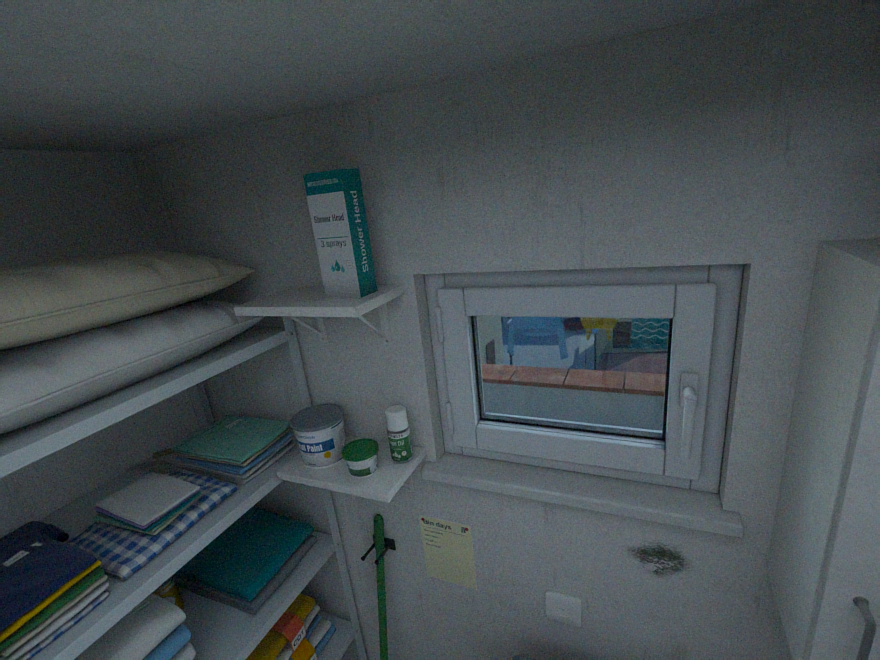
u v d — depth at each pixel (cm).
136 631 86.0
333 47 57.4
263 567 114.6
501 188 82.2
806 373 68.9
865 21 56.8
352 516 130.9
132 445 122.0
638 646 104.1
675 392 83.8
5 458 62.5
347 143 91.9
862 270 52.5
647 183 72.5
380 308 101.5
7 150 96.0
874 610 58.1
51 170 103.2
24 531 95.7
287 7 44.5
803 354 70.5
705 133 67.2
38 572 74.4
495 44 63.9
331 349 112.5
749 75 63.0
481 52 66.9
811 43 59.4
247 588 109.5
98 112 75.3
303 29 50.5
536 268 84.5
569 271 86.5
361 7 46.5
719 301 77.8
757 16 60.7
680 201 71.4
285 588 117.8
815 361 65.5
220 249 116.8
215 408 140.8
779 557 78.0
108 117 79.3
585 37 65.5
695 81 65.7
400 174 89.4
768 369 74.2
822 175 63.4
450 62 70.2
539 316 89.8
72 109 71.6
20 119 73.9
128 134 95.6
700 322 78.1
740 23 61.6
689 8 58.4
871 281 50.3
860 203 62.7
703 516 84.0
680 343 80.6
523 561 109.8
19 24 41.6
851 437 54.0
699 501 87.9
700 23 63.3
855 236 64.1
